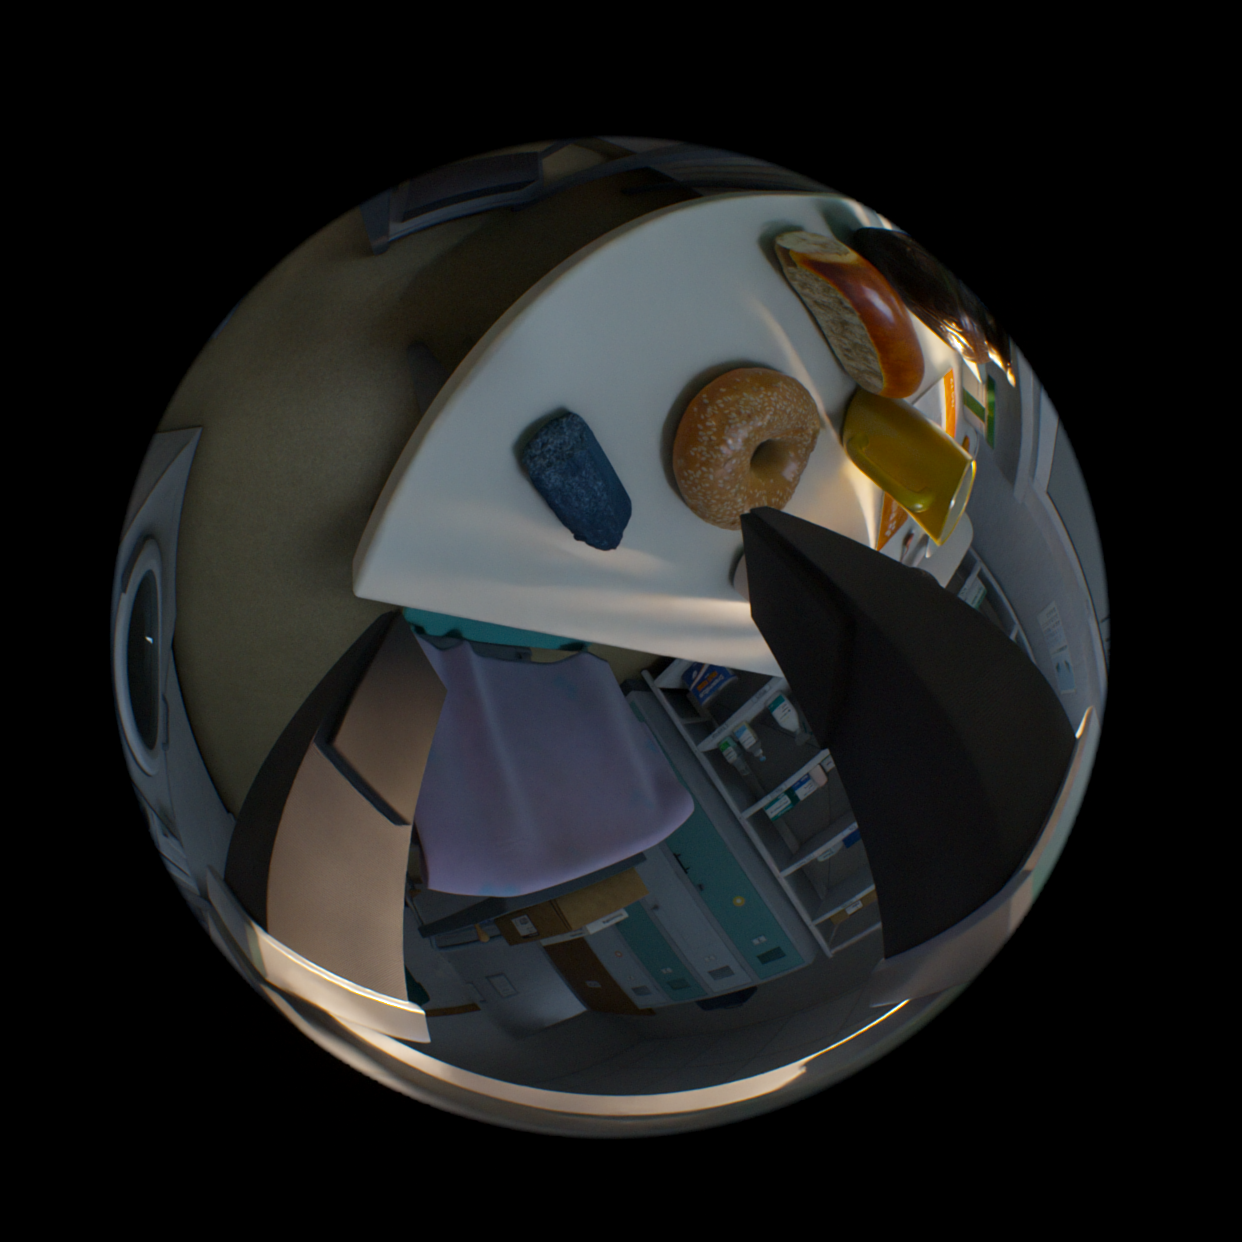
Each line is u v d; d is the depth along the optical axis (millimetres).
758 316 113
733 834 1551
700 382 137
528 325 91
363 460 670
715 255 80
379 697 54
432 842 334
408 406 640
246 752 951
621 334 107
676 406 142
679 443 147
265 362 248
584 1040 1613
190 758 445
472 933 3091
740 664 397
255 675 819
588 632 230
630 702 1927
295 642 869
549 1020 2431
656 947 1574
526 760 528
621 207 338
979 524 853
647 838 556
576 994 2203
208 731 720
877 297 57
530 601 189
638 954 1627
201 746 697
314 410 490
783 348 132
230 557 543
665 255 78
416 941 1821
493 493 137
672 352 120
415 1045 641
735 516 170
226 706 768
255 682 832
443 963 1790
